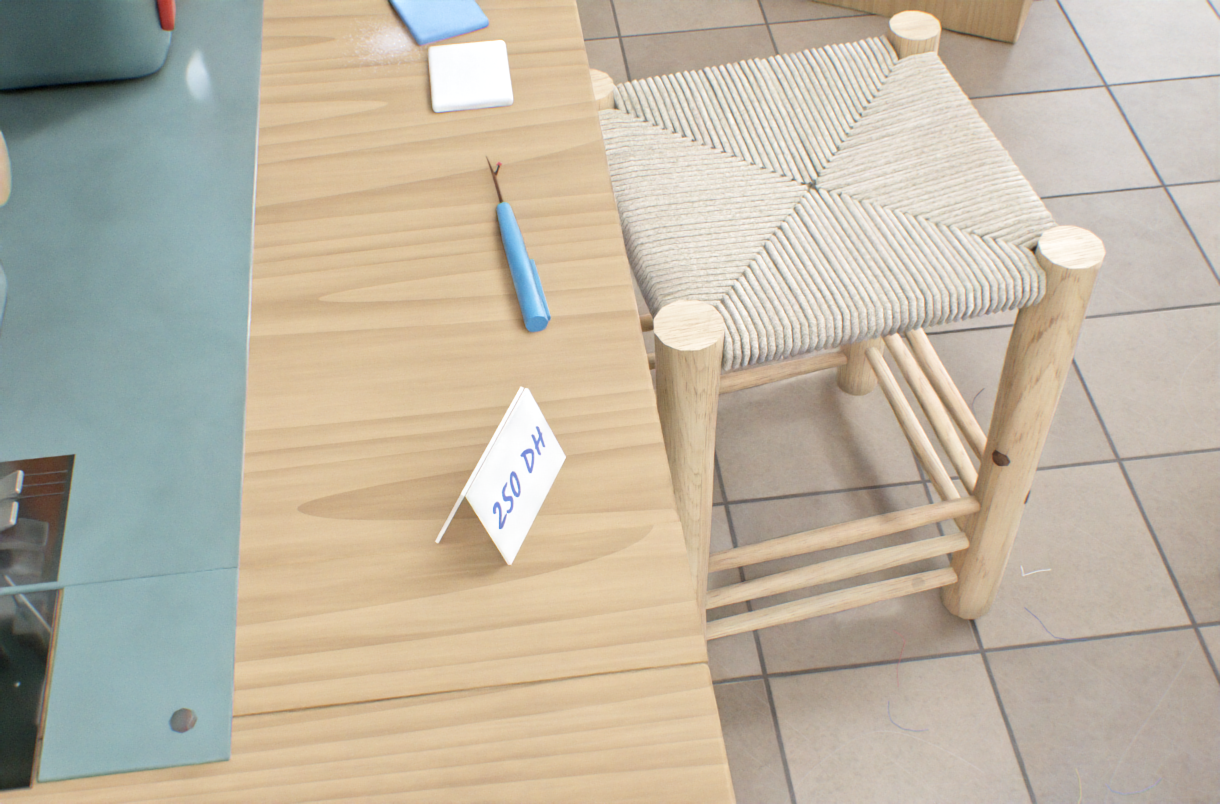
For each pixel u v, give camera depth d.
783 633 1.379
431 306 0.586
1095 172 1.801
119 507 0.520
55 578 0.501
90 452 0.537
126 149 0.651
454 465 0.532
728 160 1.174
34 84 0.671
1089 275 1.064
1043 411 1.170
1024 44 1.975
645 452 0.534
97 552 0.508
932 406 1.393
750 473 1.505
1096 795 1.266
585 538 0.510
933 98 1.207
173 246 0.609
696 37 2.002
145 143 0.654
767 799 1.270
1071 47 1.969
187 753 0.457
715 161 1.172
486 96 0.666
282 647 0.483
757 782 1.281
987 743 1.300
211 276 0.597
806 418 1.552
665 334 1.021
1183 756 1.288
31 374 0.563
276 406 0.553
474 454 0.535
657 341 1.025
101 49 0.659
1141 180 1.789
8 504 0.503
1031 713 1.319
